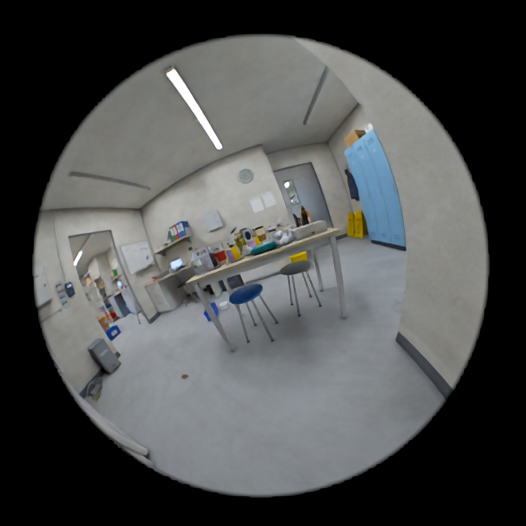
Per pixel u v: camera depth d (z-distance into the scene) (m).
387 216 1.572
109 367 0.908
